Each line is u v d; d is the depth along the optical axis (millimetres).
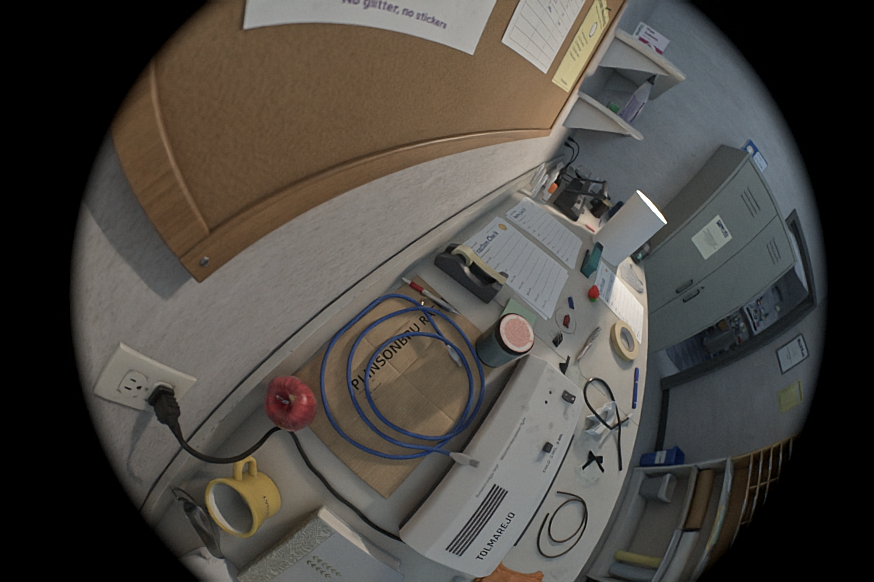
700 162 670
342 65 88
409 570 177
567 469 330
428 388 350
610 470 342
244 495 123
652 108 697
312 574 109
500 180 607
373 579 133
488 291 445
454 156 317
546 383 344
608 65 416
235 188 93
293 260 199
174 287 87
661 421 1490
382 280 373
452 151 268
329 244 234
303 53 63
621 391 465
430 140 220
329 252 243
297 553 124
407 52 110
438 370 370
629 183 1100
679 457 987
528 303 513
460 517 205
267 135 88
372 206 253
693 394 1300
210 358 149
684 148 703
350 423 285
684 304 943
